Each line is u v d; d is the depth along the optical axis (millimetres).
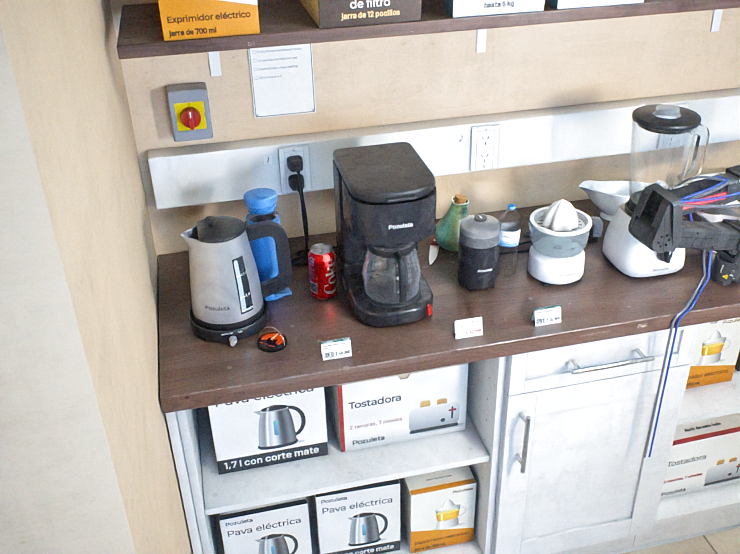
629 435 1983
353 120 1970
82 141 1026
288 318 1763
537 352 1762
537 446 1924
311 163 1936
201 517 1798
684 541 2346
